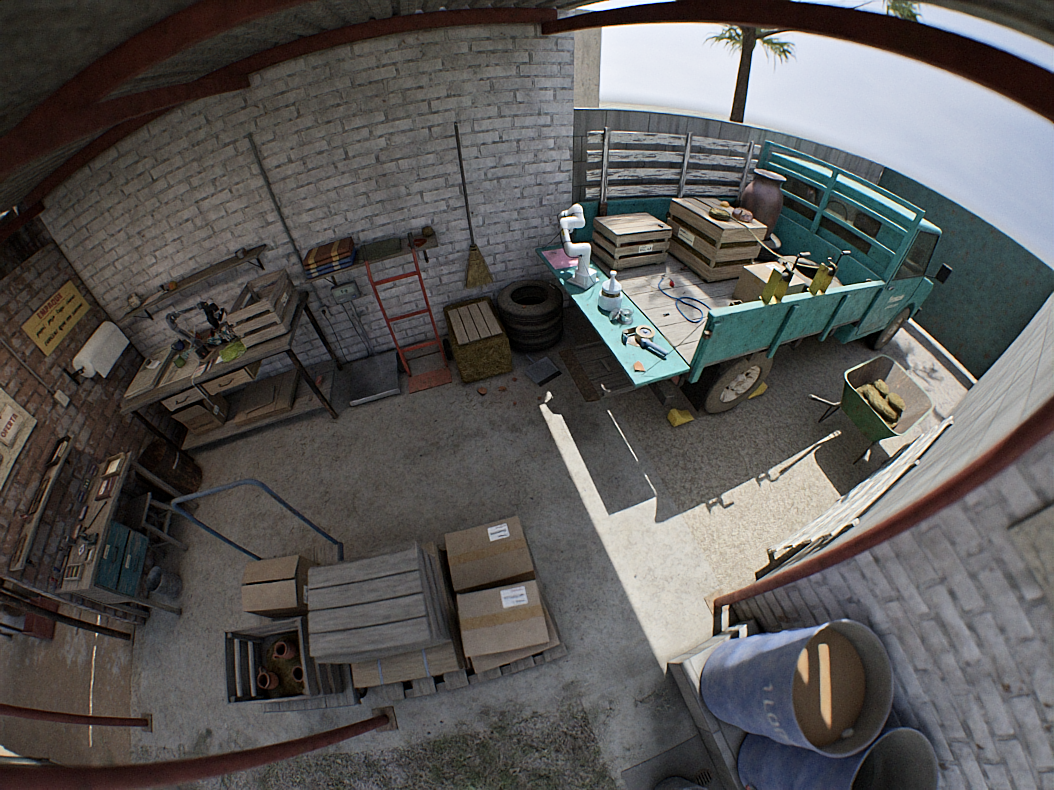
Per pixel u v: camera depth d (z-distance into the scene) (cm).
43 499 78.2
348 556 185.9
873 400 184.0
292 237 201.9
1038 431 26.7
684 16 69.7
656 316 205.1
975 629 40.1
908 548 63.9
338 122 159.8
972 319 256.7
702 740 117.0
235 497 207.4
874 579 75.6
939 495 49.6
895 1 144.2
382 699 133.4
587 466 227.9
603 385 263.6
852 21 32.1
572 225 208.6
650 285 229.7
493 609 122.3
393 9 111.3
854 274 211.9
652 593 172.1
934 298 305.0
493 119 193.9
